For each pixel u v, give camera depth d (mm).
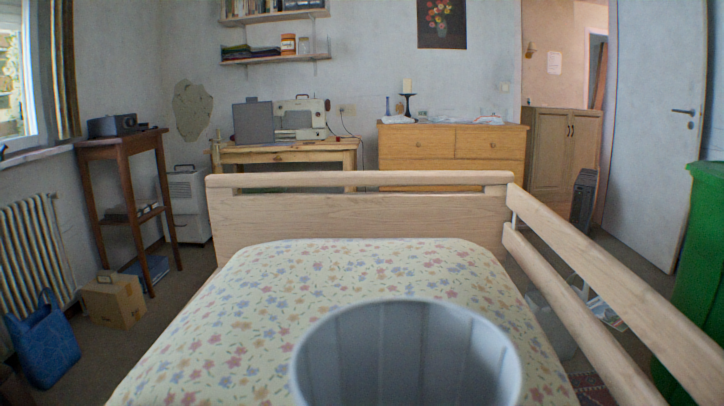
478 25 2315
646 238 2049
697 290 874
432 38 2358
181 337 611
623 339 1342
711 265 805
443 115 2379
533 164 3240
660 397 371
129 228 2177
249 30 2403
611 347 500
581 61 4070
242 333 606
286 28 2391
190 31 2413
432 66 2422
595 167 3319
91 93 1755
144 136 1719
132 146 1675
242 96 2547
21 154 1297
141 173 2323
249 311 674
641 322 428
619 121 2338
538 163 3246
